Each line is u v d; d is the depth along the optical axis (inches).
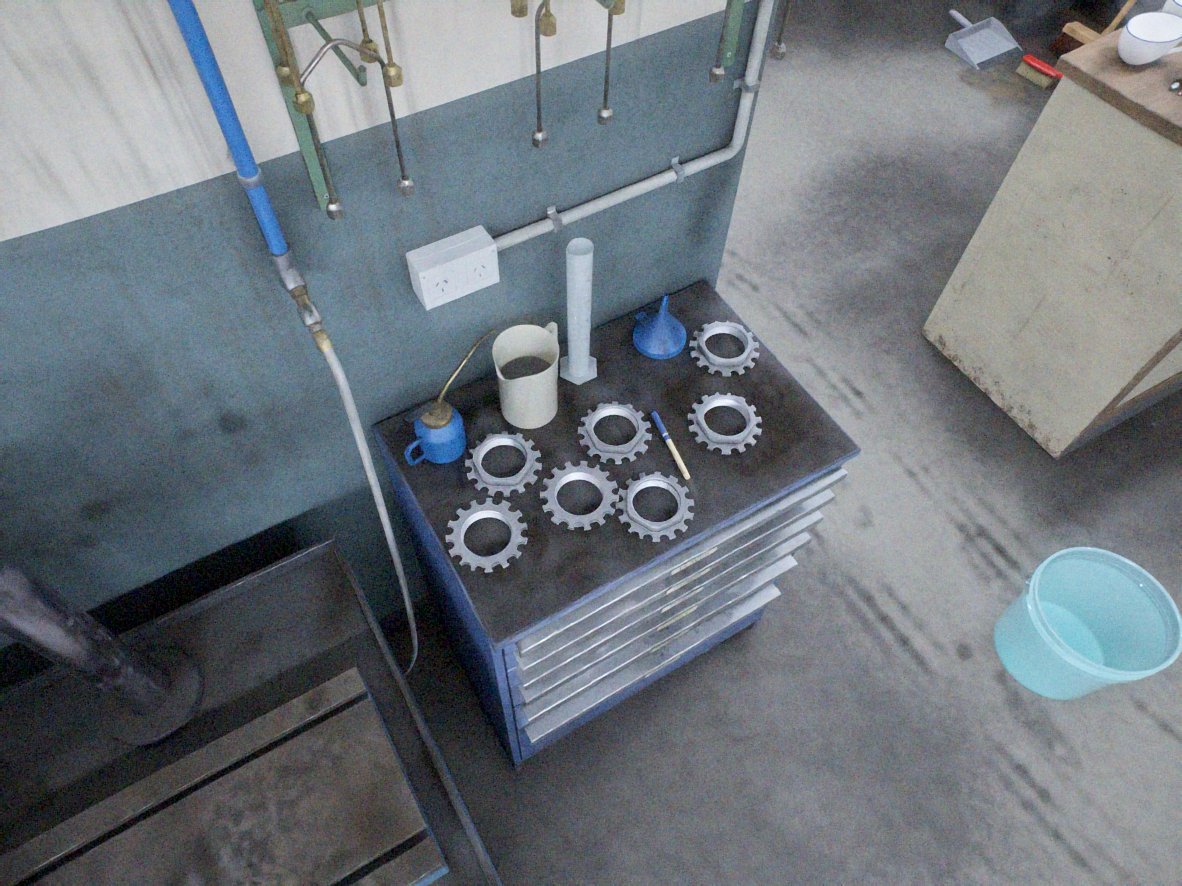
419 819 44.34
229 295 44.45
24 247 37.24
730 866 75.38
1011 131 132.69
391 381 56.24
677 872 75.05
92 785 48.12
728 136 55.57
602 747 80.72
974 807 78.45
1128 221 80.16
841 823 77.46
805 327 110.24
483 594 51.20
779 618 88.11
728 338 62.71
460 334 56.27
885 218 121.71
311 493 61.02
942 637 87.31
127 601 59.46
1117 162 78.85
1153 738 82.35
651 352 61.12
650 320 60.85
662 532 53.40
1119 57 78.63
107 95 34.38
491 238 49.16
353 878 43.67
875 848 76.40
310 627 53.23
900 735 81.84
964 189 125.27
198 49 32.66
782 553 65.47
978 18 149.37
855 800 78.55
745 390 60.06
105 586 57.02
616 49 45.57
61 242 37.85
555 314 60.04
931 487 97.15
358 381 54.56
